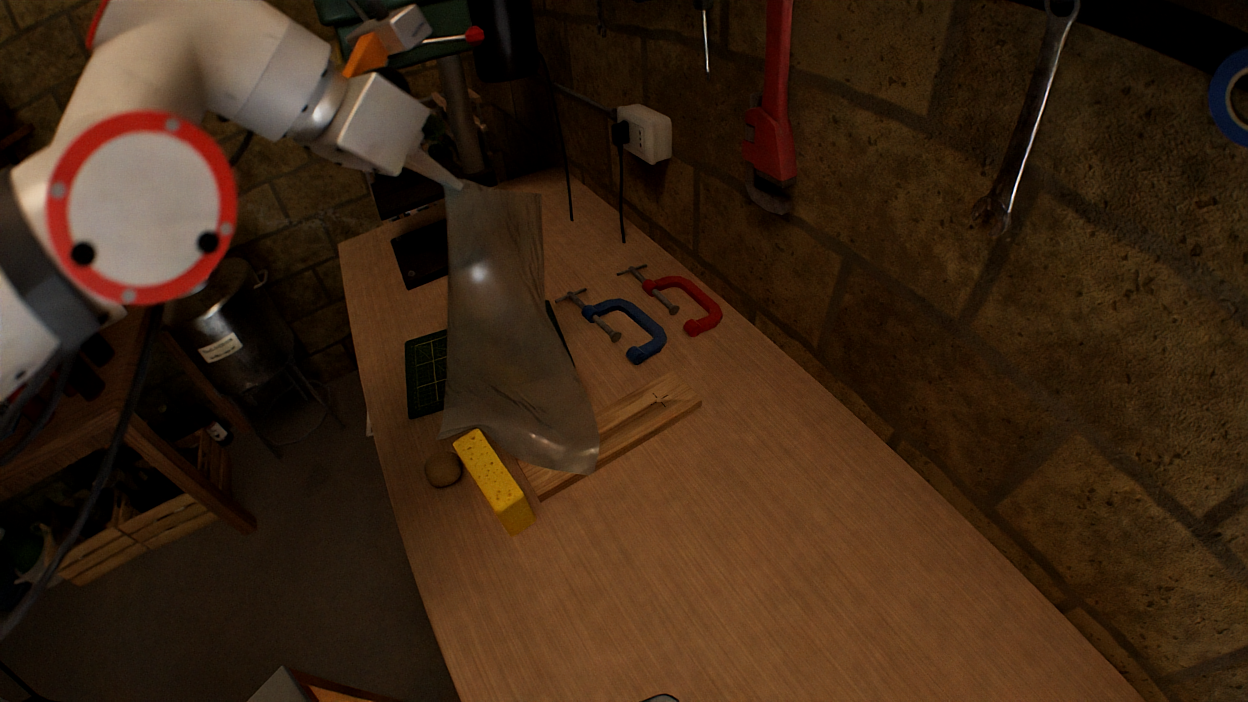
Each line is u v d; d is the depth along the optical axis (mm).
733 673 433
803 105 520
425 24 291
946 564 489
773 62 489
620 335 779
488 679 434
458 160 1495
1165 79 207
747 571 513
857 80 442
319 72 255
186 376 1505
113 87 164
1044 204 329
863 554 513
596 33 835
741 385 709
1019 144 311
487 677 436
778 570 510
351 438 1706
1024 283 373
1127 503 329
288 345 1437
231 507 1310
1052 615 420
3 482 734
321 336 1783
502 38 754
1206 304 232
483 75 809
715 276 848
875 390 608
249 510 1466
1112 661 362
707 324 783
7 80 672
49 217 105
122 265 135
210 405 1630
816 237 597
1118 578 348
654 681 432
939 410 520
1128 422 314
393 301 892
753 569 514
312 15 1134
